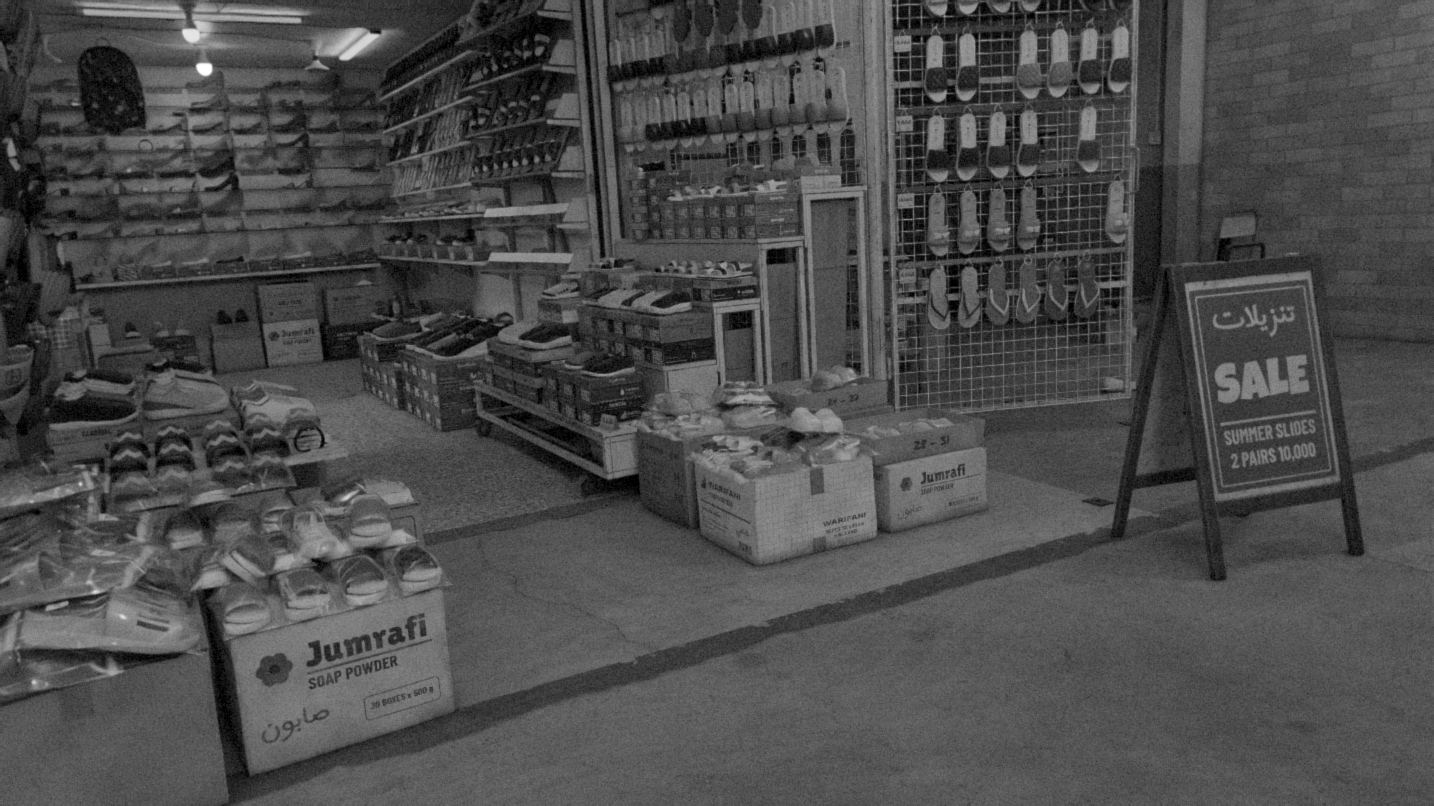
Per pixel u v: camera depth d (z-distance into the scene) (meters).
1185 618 2.615
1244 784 1.900
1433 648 2.389
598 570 3.210
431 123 7.688
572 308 4.855
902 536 3.356
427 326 6.845
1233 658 2.388
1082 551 3.126
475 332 6.164
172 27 6.605
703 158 5.258
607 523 3.687
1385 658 2.352
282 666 2.134
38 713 1.864
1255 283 2.943
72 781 1.905
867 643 2.573
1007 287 8.284
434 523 3.819
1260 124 6.993
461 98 6.665
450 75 7.018
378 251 8.993
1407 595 2.685
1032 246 4.472
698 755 2.099
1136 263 7.841
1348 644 2.429
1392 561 2.911
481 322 6.409
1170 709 2.176
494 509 3.952
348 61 8.302
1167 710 2.173
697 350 4.033
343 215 8.703
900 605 2.797
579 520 3.743
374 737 2.255
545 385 4.373
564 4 5.171
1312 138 6.712
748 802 1.926
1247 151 7.096
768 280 4.167
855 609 2.787
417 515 2.906
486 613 2.919
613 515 3.779
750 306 4.108
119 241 8.071
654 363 4.041
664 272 4.453
